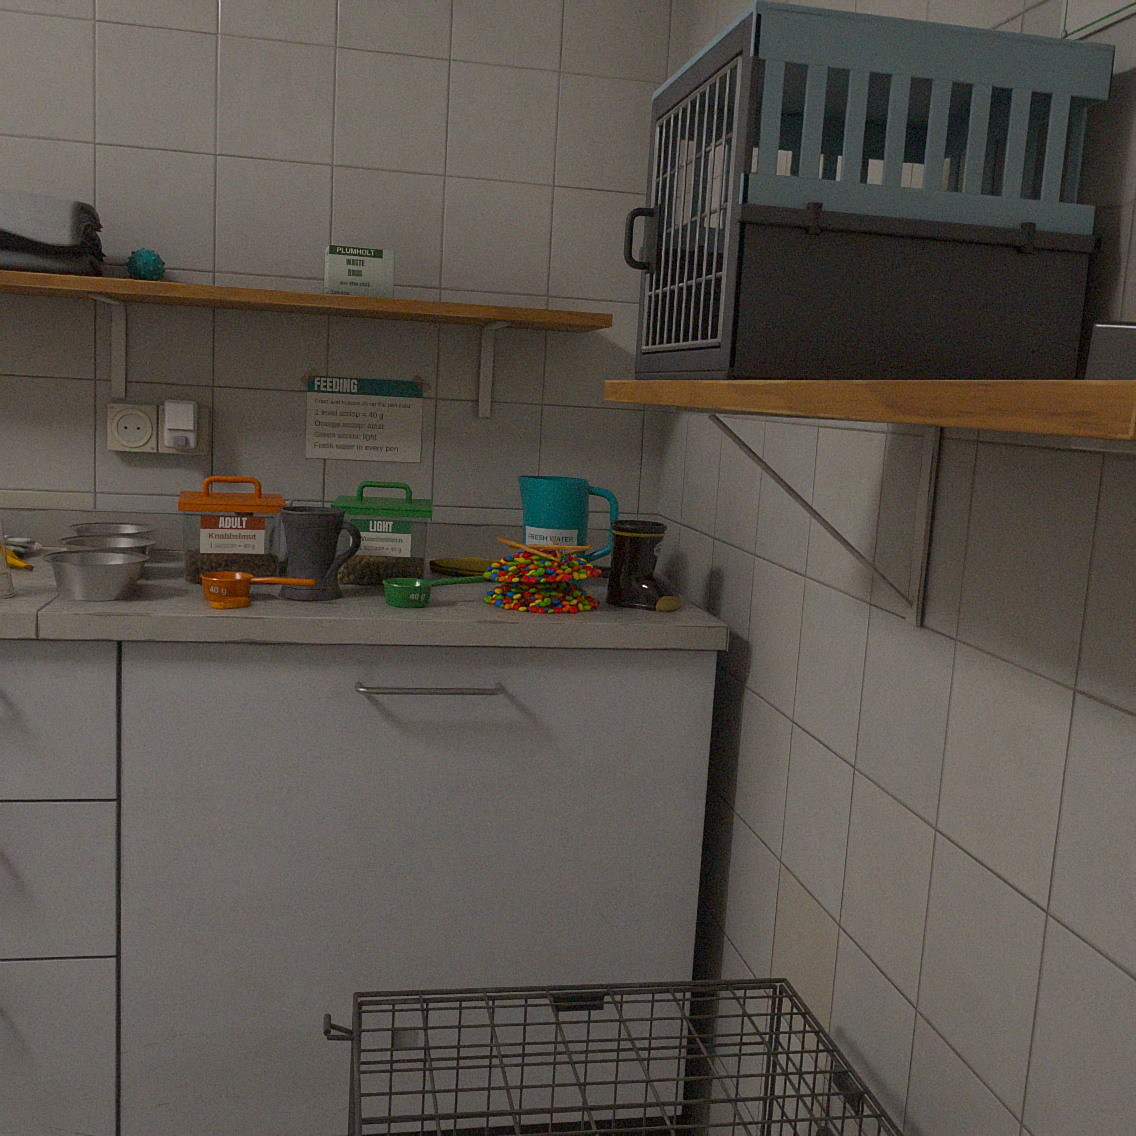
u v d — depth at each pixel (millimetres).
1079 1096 988
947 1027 1198
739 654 1839
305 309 2004
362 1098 1782
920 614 1266
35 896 1646
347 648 1673
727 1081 1838
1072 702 1012
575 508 1979
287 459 2182
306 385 2168
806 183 910
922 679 1269
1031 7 1102
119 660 1637
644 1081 1182
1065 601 1026
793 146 1200
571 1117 1852
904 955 1291
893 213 926
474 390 2226
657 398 1062
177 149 2066
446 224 2170
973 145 930
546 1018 1818
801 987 1565
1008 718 1106
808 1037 1538
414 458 2222
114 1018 1693
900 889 1304
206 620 1611
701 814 1813
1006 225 945
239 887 1697
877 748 1368
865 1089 1192
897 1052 1300
